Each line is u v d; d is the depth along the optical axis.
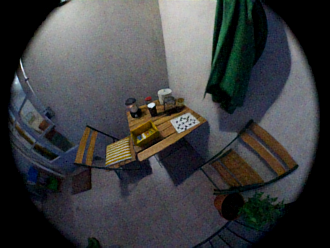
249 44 0.091
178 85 0.735
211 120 0.556
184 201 0.603
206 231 0.282
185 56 0.468
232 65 0.164
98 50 0.354
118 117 0.812
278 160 0.135
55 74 0.228
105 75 0.502
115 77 0.558
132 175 0.884
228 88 0.212
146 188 0.755
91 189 0.679
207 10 0.143
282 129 0.124
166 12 0.298
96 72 0.446
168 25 0.385
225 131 0.467
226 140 0.484
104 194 0.662
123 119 0.865
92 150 0.468
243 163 0.304
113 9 0.182
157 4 0.261
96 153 0.917
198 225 0.364
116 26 0.298
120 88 0.641
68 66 0.277
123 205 0.586
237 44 0.116
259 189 0.224
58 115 0.385
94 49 0.332
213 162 0.546
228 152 0.380
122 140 0.766
